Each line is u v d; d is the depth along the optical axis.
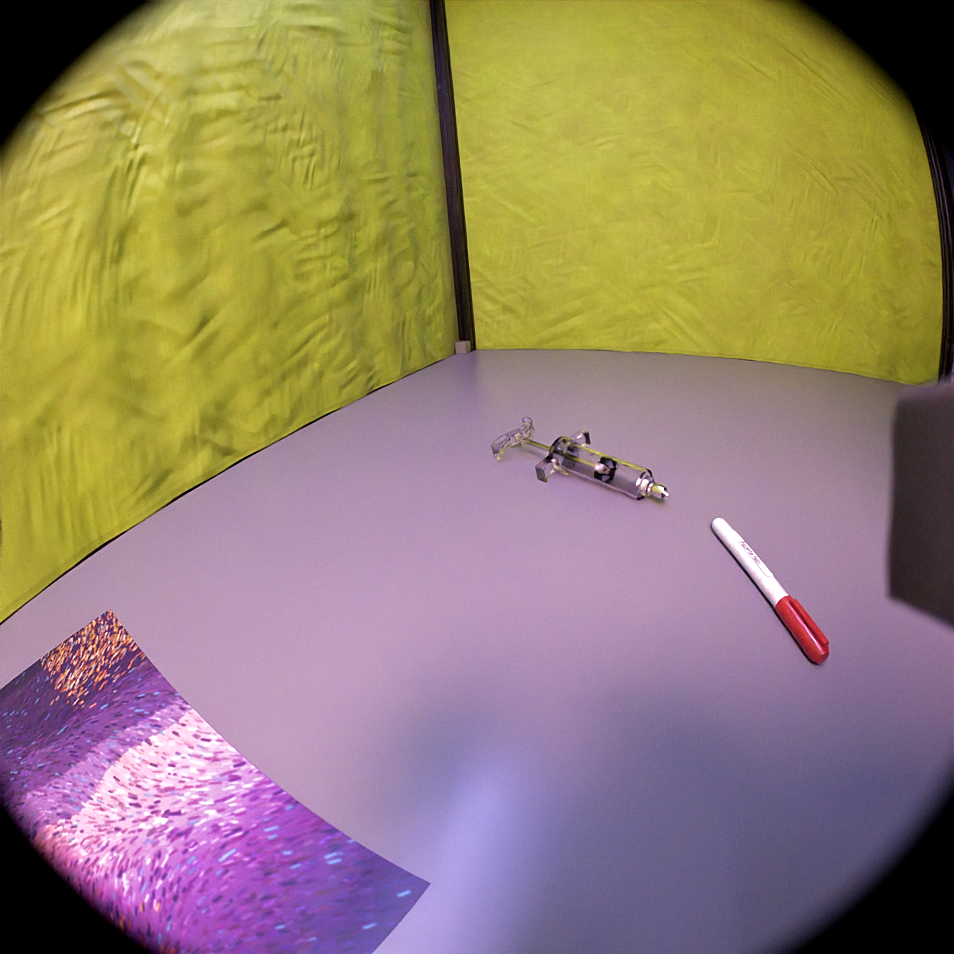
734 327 0.817
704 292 0.810
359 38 0.501
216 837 0.109
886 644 0.153
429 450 0.462
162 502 0.388
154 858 0.090
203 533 0.334
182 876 0.087
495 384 0.706
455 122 0.816
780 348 0.789
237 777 0.138
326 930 0.081
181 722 0.161
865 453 0.365
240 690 0.185
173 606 0.244
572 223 0.855
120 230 0.286
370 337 0.722
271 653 0.210
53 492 0.267
